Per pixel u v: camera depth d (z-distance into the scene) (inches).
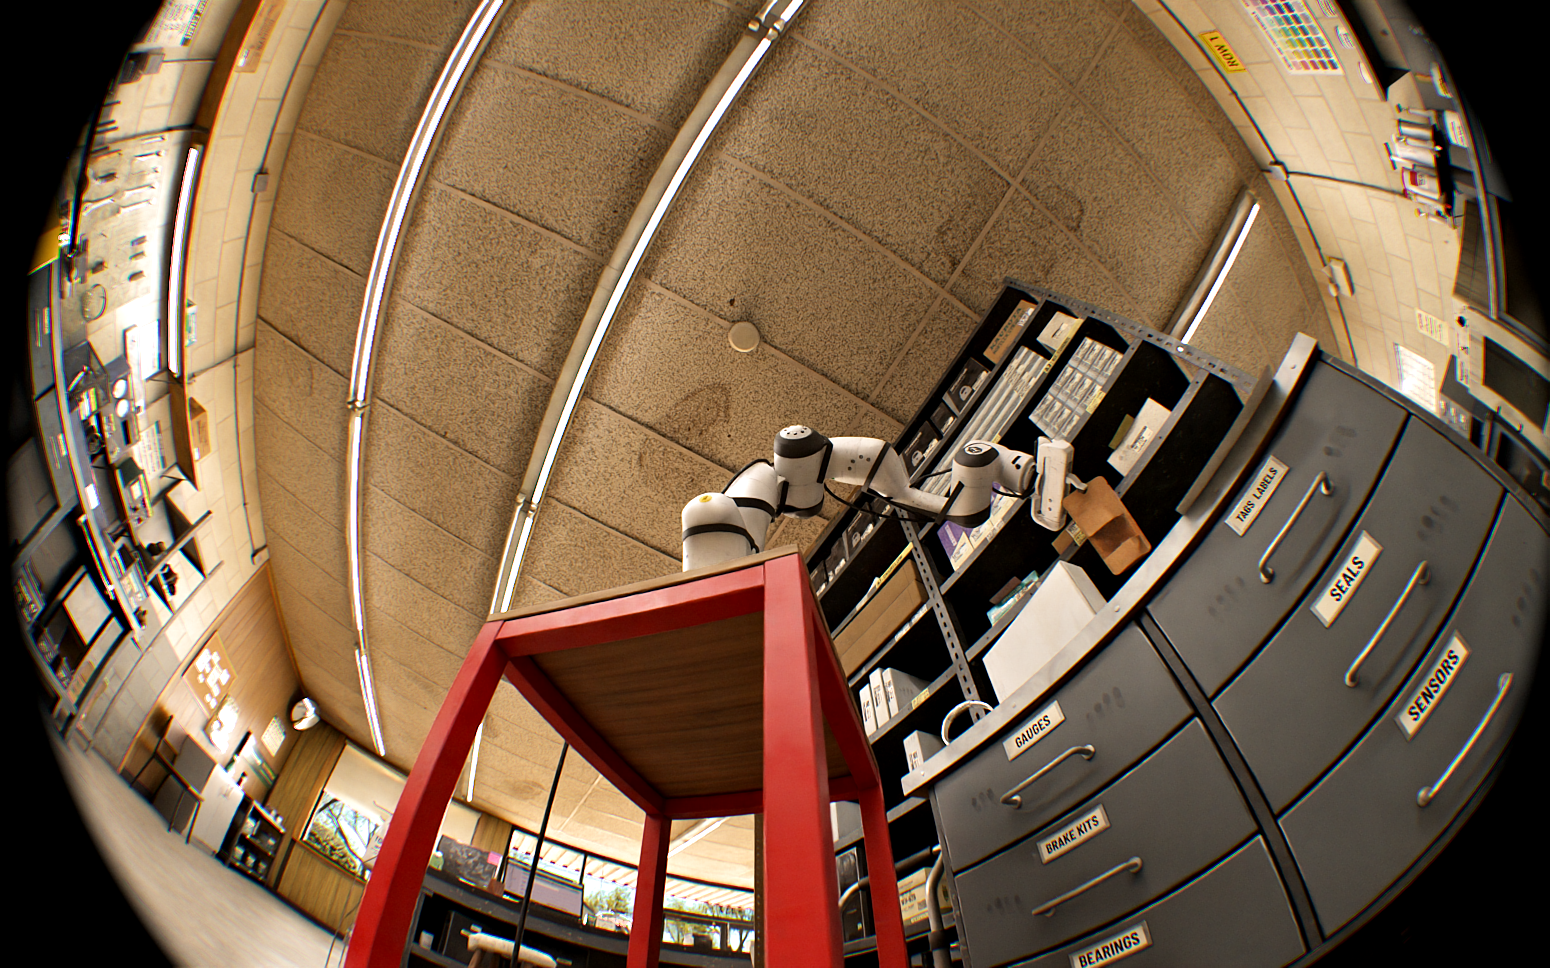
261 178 48.02
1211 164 61.84
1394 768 4.14
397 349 78.06
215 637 73.64
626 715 22.69
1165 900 9.86
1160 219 69.29
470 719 15.25
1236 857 8.46
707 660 20.59
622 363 82.73
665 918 183.37
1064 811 17.03
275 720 112.99
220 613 76.74
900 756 53.54
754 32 55.52
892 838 45.47
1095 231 71.81
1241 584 14.45
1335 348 78.34
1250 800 9.53
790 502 43.98
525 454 90.20
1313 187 47.15
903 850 48.05
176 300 35.30
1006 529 49.86
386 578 105.88
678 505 96.44
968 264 76.02
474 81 55.81
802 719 11.71
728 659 20.57
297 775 120.51
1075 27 52.58
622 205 70.01
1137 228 70.69
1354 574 9.14
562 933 65.88
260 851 75.92
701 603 17.34
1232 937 6.15
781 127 65.10
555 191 67.76
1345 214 42.69
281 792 107.17
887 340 82.18
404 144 59.06
